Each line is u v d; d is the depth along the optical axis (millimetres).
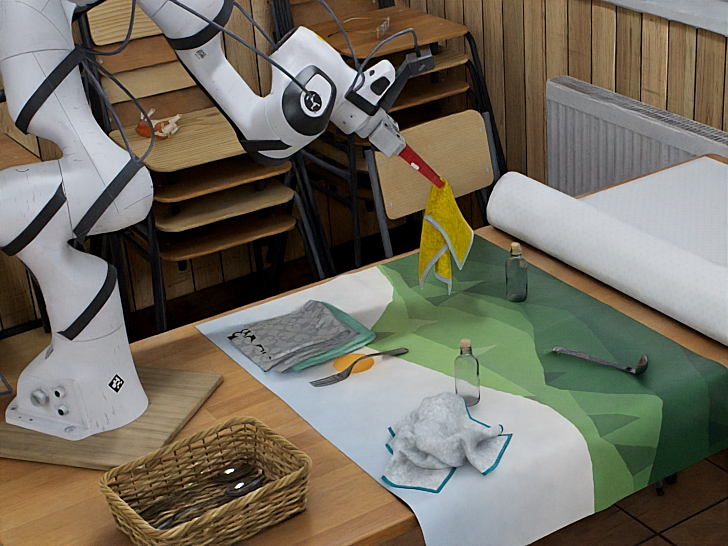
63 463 2051
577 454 2051
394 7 3962
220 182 3447
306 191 3590
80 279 2018
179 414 2148
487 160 3223
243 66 3998
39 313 3877
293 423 2136
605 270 2485
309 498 1954
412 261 2646
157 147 3458
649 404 2140
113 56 3594
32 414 2143
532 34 3770
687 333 2348
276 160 2257
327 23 3836
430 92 3767
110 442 2082
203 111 3696
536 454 2025
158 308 3415
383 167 3041
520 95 3898
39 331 3790
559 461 2034
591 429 2080
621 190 2925
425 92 3769
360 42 3655
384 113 2278
